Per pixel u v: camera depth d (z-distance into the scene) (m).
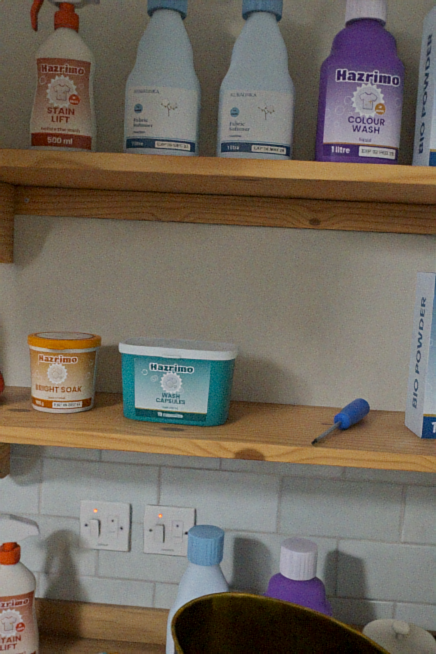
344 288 1.034
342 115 0.850
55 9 1.018
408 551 1.073
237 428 0.885
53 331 1.073
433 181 0.766
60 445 0.831
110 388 1.077
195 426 0.884
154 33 0.870
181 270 1.048
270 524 1.084
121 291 1.058
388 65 0.848
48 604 1.108
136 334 1.064
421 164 0.872
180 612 0.651
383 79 0.849
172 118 0.871
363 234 1.023
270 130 0.865
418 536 1.069
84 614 1.106
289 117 0.873
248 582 1.097
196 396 0.879
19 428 0.833
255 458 0.816
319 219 1.006
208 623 0.686
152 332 1.062
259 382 1.059
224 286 1.046
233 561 1.095
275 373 1.056
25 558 1.119
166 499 1.091
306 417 0.969
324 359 1.048
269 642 0.688
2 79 1.035
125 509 1.088
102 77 1.024
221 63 1.010
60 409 0.912
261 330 1.050
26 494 1.107
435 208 0.992
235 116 0.864
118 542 1.095
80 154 0.790
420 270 1.023
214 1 1.001
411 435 0.895
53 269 1.062
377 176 0.769
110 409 0.955
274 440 0.835
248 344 1.054
